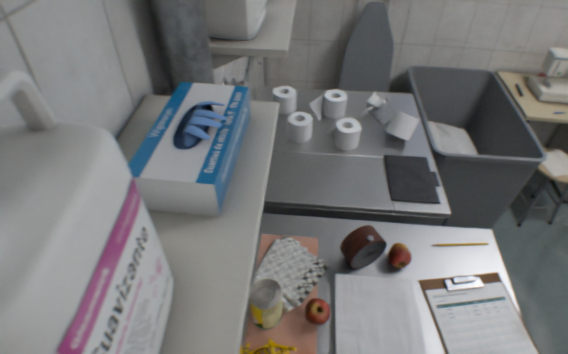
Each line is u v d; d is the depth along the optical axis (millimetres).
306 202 1170
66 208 219
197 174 468
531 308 2005
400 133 1334
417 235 1080
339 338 847
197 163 483
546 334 1894
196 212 497
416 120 1325
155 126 541
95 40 539
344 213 1183
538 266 2205
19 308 176
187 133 514
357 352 826
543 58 2343
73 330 211
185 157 491
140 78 696
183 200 483
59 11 450
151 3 668
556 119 2046
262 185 541
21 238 196
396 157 1315
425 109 2601
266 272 974
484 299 927
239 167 569
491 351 829
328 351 841
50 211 214
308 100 1604
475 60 2409
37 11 411
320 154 1342
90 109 541
